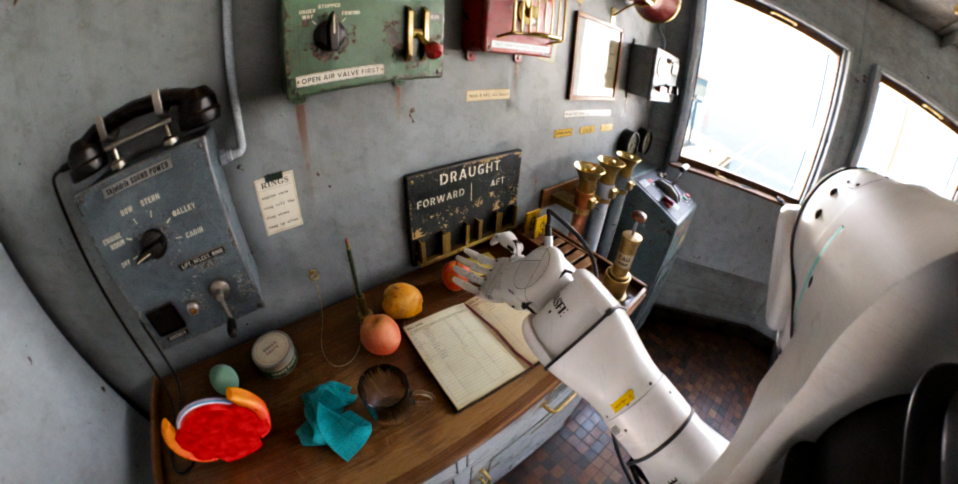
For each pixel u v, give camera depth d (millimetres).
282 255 523
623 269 664
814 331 52
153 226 246
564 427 1253
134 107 189
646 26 926
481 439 431
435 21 396
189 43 243
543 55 594
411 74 422
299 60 307
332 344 560
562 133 899
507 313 652
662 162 1363
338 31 298
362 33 341
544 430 870
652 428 221
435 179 669
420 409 469
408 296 605
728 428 1105
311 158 483
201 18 236
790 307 125
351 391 481
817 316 54
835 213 68
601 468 1063
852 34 481
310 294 604
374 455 389
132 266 234
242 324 510
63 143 136
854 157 721
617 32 829
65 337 187
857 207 51
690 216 1193
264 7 295
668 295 1728
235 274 364
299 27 282
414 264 747
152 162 219
